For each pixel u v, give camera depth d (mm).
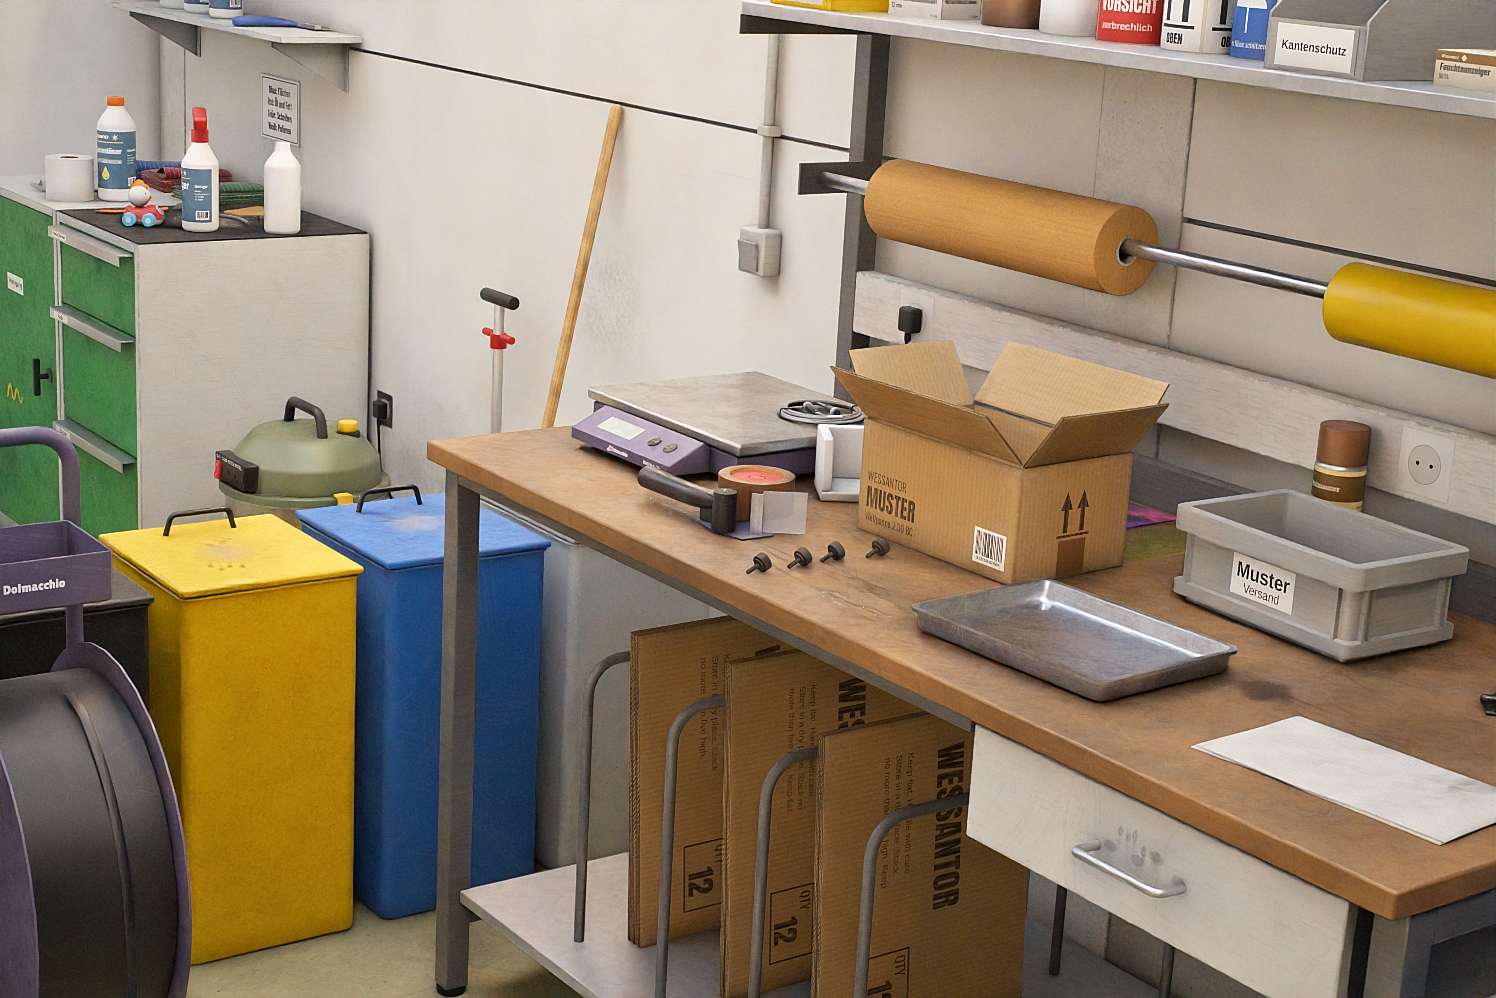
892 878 3206
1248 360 3248
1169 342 3365
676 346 4394
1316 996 2195
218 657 3654
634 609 4106
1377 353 3065
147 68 6215
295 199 5230
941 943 3282
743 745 3294
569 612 4039
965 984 3325
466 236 4997
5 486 5921
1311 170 3121
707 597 2983
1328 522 2926
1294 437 3117
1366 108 3036
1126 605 2879
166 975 3029
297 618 3718
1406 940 2125
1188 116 3282
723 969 3362
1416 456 2957
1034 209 3282
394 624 3828
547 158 4694
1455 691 2632
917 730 3183
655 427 3411
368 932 3919
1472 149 2911
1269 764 2369
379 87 5244
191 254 5099
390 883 3948
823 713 3369
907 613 2800
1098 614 2797
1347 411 3040
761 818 3086
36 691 3056
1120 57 2940
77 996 2961
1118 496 3005
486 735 3987
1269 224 3190
